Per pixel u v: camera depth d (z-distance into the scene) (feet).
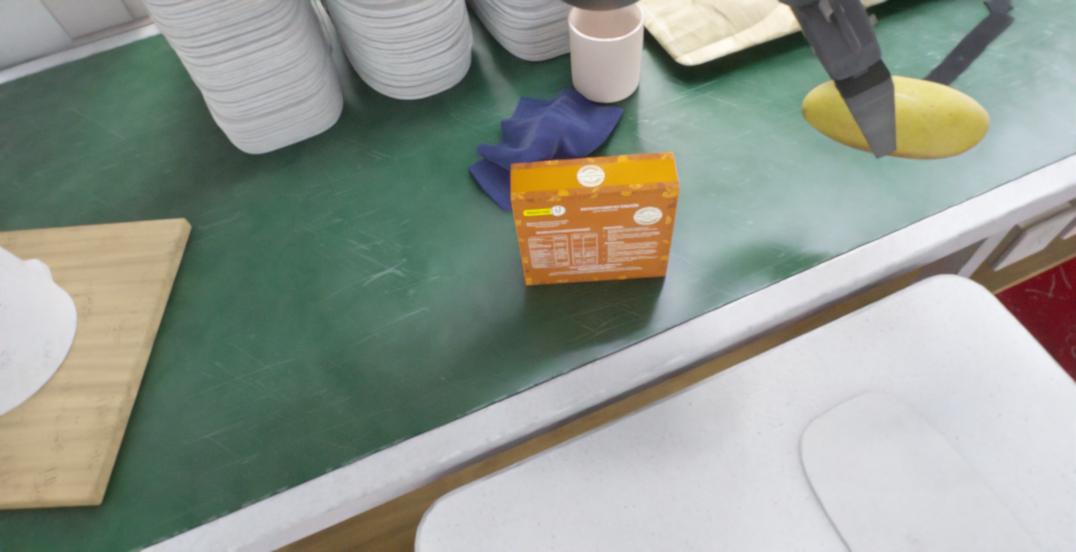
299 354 1.939
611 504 1.660
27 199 2.392
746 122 2.319
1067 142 2.157
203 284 2.110
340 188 2.295
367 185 2.293
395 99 2.531
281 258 2.144
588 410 1.858
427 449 1.746
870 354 1.828
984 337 1.827
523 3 2.399
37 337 1.857
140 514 1.708
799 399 1.773
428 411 1.808
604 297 1.966
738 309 1.905
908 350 1.825
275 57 2.168
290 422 1.821
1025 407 1.708
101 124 2.593
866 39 1.300
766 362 1.840
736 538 1.590
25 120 2.646
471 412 1.799
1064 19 2.499
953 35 2.494
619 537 1.614
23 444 1.782
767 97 2.381
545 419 1.779
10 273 1.854
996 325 1.844
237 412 1.850
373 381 1.871
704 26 2.438
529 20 2.418
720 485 1.664
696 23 2.451
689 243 2.050
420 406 1.818
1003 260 2.758
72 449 1.762
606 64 2.261
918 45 2.477
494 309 1.973
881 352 1.828
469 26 2.520
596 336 1.895
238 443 1.798
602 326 1.912
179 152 2.464
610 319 1.923
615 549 1.599
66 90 2.734
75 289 2.067
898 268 1.990
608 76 2.306
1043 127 2.201
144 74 2.750
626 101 2.425
